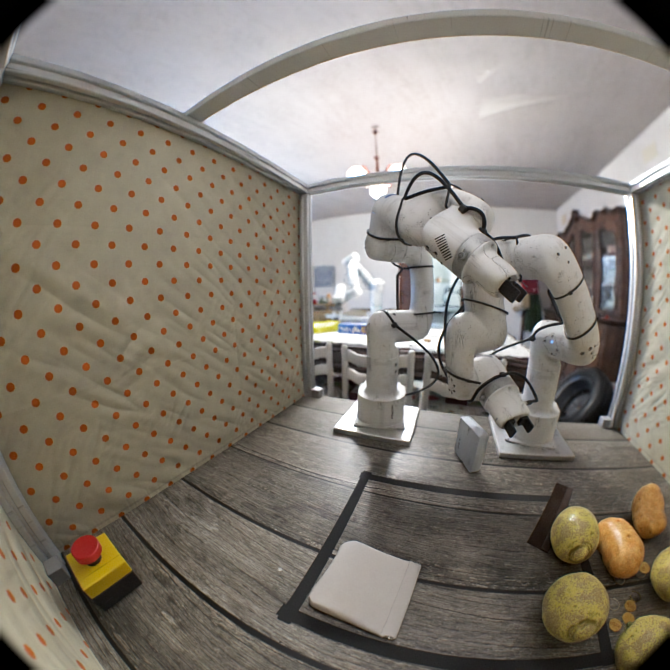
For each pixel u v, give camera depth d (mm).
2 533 76
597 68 491
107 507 262
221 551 267
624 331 1296
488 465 437
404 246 559
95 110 182
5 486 116
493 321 403
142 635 117
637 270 363
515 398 380
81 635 79
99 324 275
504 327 410
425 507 356
